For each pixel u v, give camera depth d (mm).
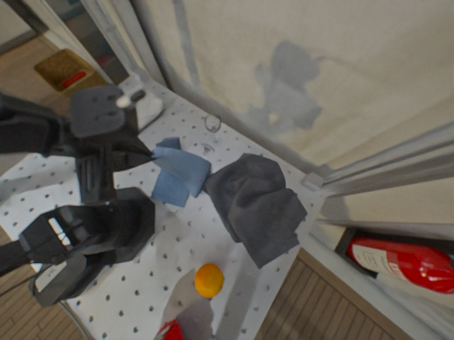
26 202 434
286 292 968
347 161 393
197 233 402
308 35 253
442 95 206
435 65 191
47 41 1843
